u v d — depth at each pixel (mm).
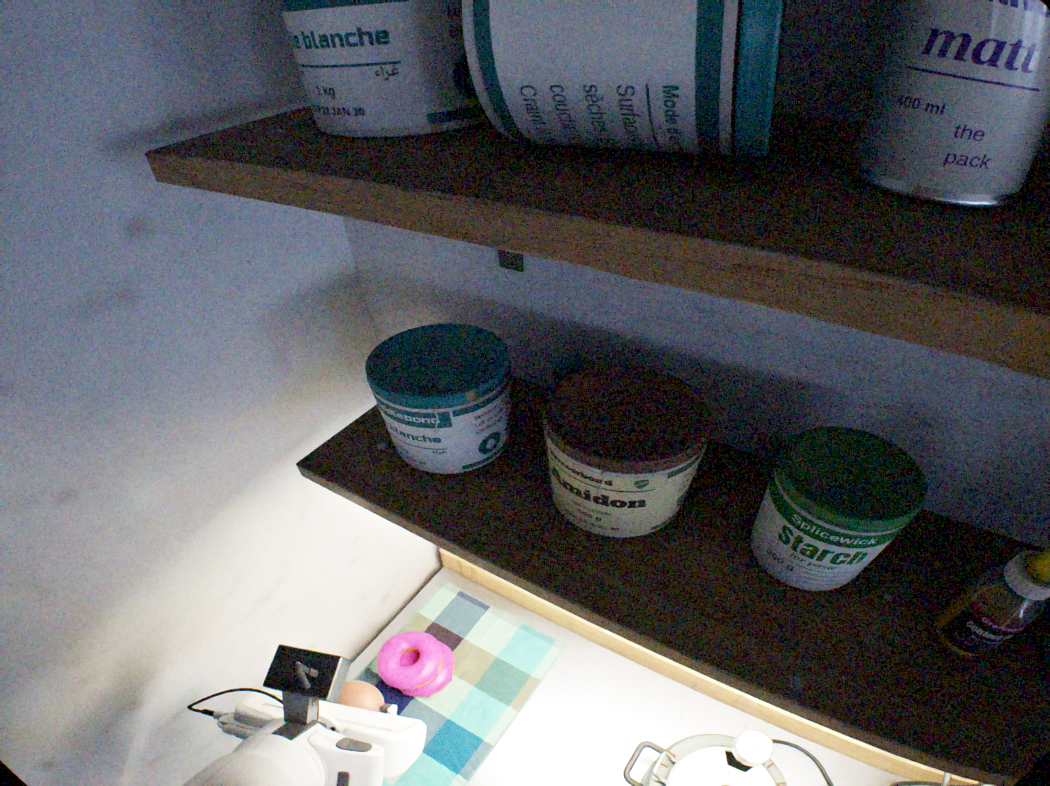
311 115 358
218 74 426
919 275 150
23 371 391
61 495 448
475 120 303
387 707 632
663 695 863
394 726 568
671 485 394
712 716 830
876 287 153
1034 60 150
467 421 453
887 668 342
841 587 394
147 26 365
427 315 628
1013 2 139
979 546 411
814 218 184
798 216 186
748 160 239
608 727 826
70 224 382
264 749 445
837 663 348
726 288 179
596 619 394
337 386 688
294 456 672
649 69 188
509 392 487
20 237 357
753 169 228
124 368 460
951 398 376
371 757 479
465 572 1036
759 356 440
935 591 384
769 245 167
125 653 555
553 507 467
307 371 639
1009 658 335
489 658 926
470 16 198
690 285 185
